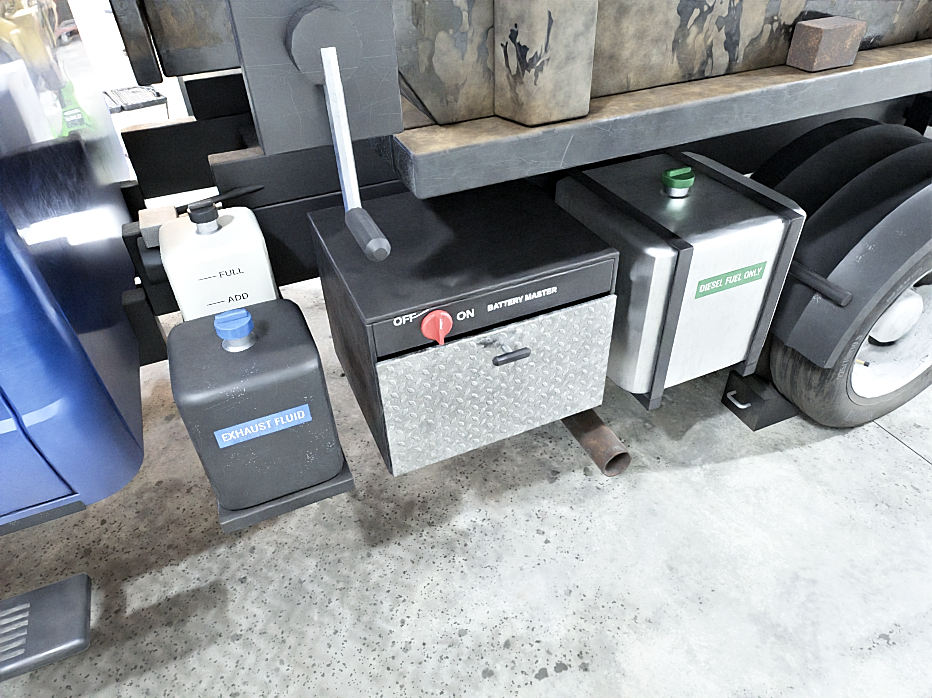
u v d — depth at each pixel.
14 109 1.157
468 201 1.462
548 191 1.942
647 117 0.970
